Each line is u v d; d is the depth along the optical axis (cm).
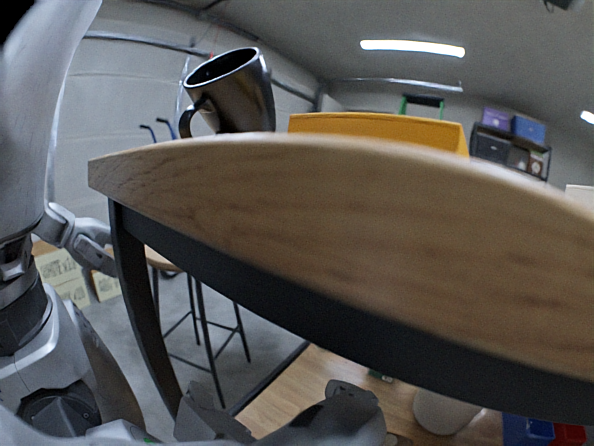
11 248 6.2
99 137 116.6
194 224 7.7
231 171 6.2
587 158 195.4
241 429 9.3
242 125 20.3
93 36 59.7
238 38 188.6
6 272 5.0
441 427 53.3
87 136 107.0
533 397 6.4
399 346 9.0
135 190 10.1
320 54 260.2
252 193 6.0
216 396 80.8
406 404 66.9
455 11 103.5
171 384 33.9
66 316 12.3
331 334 10.5
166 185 8.1
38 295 8.7
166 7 98.8
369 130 10.5
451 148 8.5
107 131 121.0
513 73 157.8
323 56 266.1
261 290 11.9
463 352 7.7
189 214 7.7
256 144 5.6
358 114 10.6
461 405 48.0
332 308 10.1
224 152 6.1
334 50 242.9
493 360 7.2
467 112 290.9
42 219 16.3
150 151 8.4
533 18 58.7
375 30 176.3
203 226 7.4
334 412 9.1
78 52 57.6
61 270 82.1
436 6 106.6
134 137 146.3
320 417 8.6
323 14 157.6
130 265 24.3
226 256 12.6
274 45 236.3
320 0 132.4
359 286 5.2
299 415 8.8
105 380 21.2
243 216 6.4
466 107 288.7
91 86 87.6
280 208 5.7
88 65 73.9
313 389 70.4
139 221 18.4
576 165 213.3
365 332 9.6
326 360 83.9
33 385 5.4
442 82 266.7
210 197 6.9
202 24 142.9
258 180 5.8
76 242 23.5
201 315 64.7
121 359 80.2
